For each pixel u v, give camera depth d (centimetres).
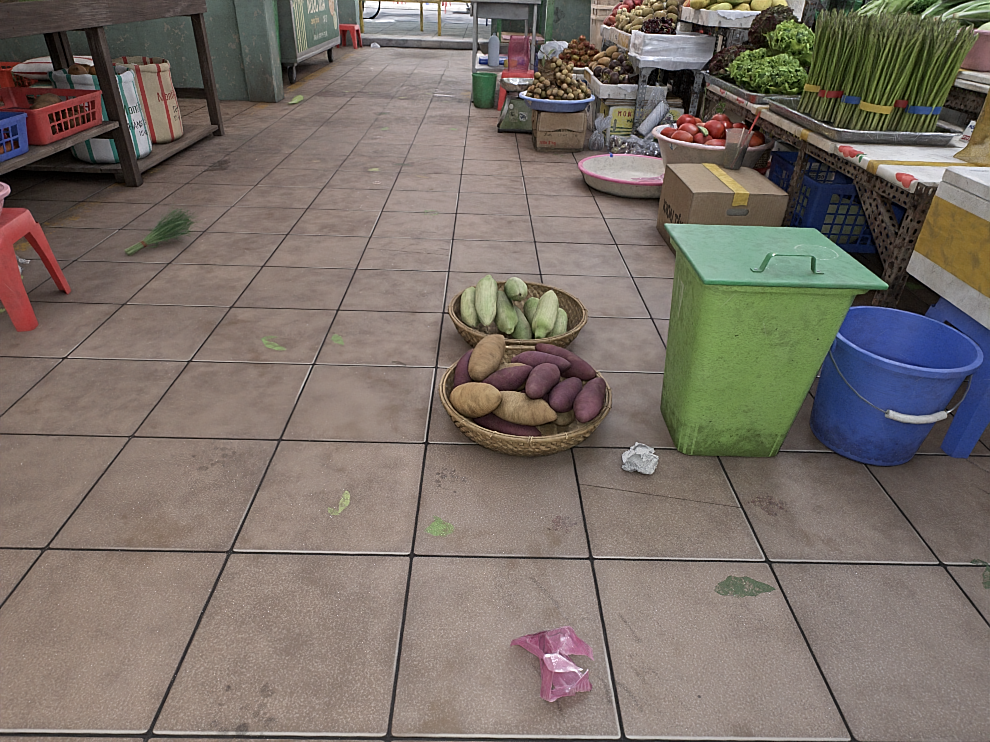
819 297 109.6
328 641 92.2
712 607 99.5
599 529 112.9
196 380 148.7
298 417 137.8
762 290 107.1
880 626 97.6
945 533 115.0
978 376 128.5
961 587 104.7
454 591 100.4
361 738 80.9
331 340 166.9
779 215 212.6
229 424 134.9
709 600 100.6
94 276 195.5
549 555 107.3
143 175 289.7
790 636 95.5
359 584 101.0
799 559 108.5
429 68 650.9
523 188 293.3
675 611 98.6
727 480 125.3
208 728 81.1
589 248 230.7
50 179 279.4
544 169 323.8
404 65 664.6
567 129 350.9
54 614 94.4
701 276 106.6
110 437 129.8
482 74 469.0
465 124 413.9
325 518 112.8
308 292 191.2
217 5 427.5
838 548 111.0
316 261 211.7
